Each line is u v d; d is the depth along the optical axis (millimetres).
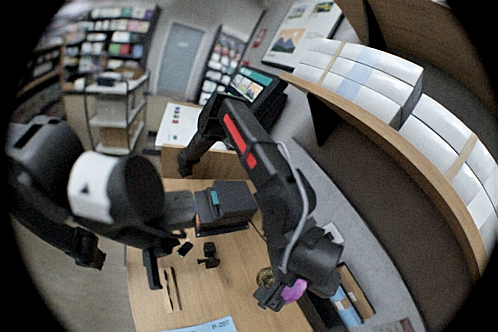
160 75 2793
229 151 680
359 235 348
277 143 228
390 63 143
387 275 239
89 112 1431
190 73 3128
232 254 406
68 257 353
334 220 431
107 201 69
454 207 65
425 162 109
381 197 320
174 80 3066
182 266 308
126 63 1836
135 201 81
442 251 128
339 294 271
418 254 189
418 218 216
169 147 514
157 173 125
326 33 428
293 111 642
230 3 2039
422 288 135
